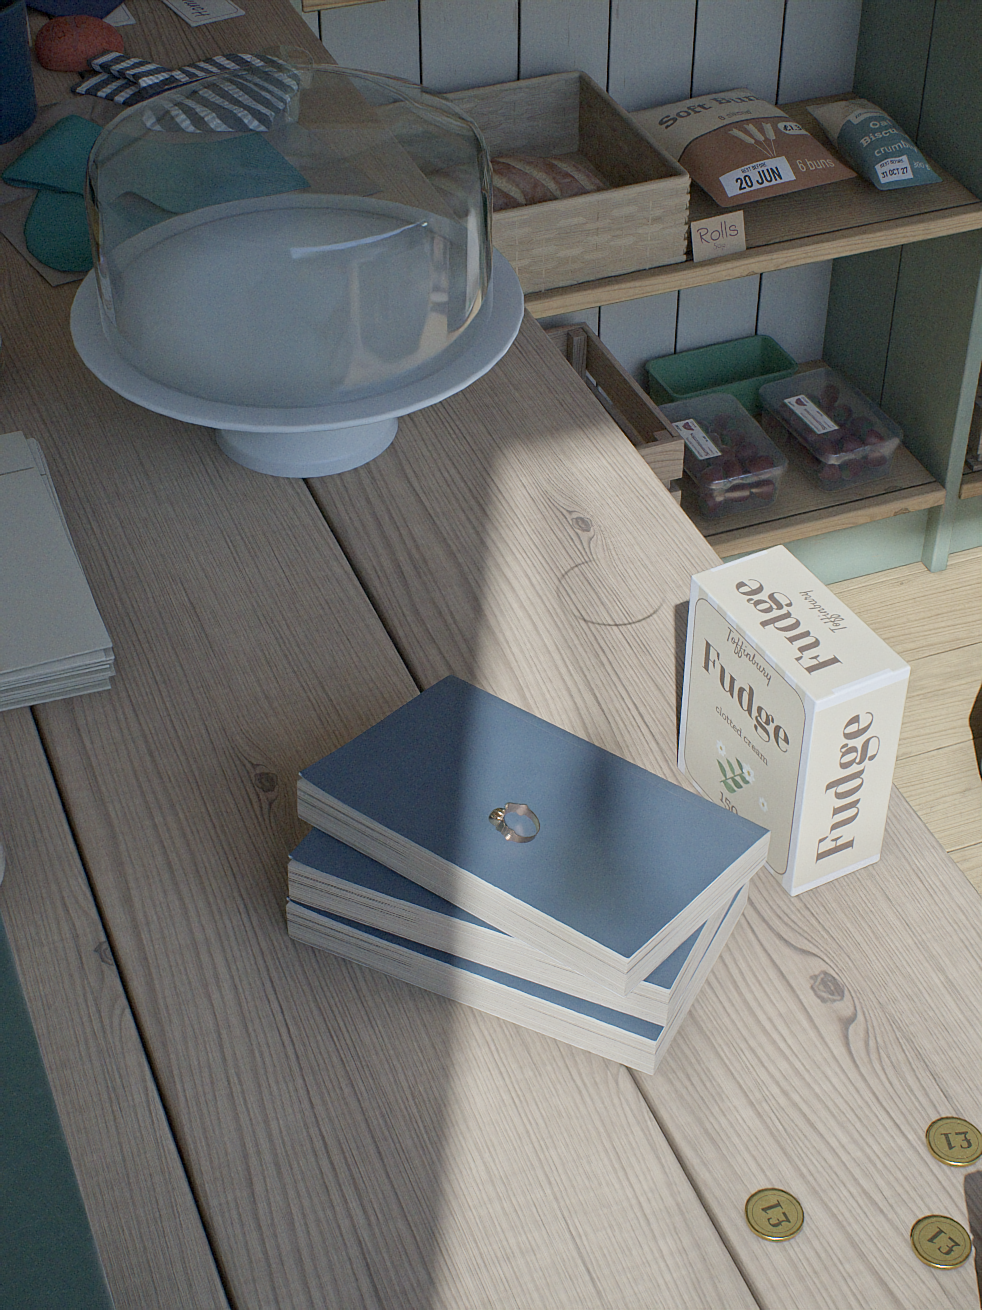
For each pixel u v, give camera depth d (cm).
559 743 97.5
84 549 118.6
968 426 250.1
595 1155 87.2
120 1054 91.2
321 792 94.0
